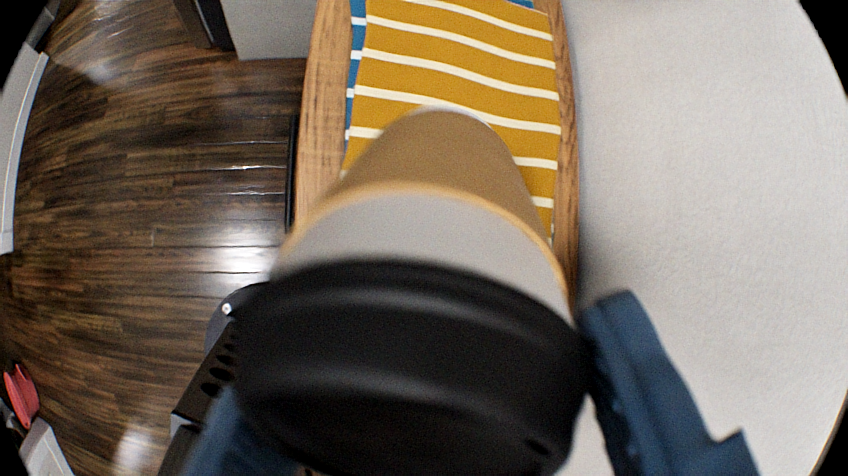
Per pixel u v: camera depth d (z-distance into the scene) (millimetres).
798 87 137
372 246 53
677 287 366
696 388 317
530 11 470
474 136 95
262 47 1026
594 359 58
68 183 898
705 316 320
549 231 500
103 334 1004
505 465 58
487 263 53
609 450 53
